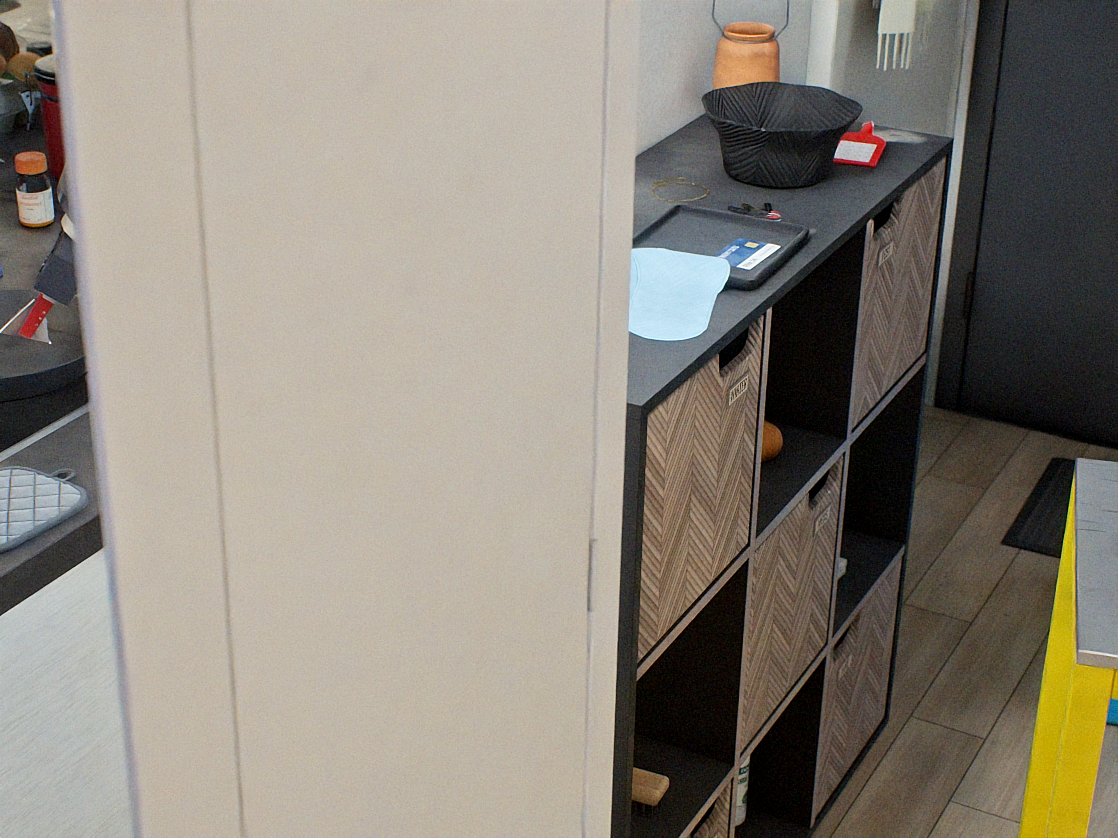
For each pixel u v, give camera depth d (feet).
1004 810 9.602
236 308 2.973
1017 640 10.984
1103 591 6.389
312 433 3.247
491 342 3.744
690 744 8.083
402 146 3.294
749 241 7.524
